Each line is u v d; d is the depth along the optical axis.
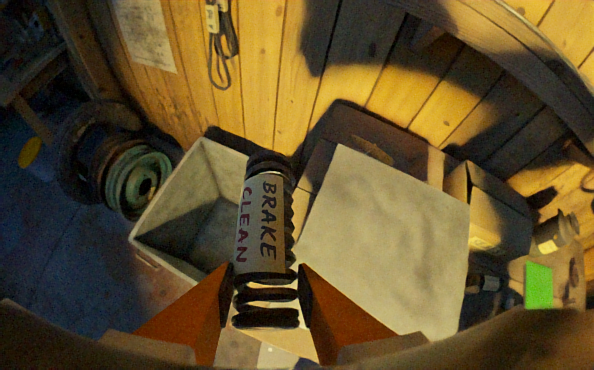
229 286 0.100
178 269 0.673
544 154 0.450
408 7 0.235
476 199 0.418
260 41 0.618
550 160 0.447
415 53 0.468
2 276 0.757
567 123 0.207
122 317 0.941
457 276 0.278
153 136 1.538
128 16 0.660
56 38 0.736
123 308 0.968
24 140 1.338
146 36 0.731
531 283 0.436
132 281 1.054
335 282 0.263
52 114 1.270
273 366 0.948
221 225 1.260
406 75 0.526
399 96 0.586
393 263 0.281
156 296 1.044
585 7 0.131
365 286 0.264
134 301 1.003
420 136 0.659
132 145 1.098
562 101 0.193
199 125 1.154
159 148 1.495
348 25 0.484
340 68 0.595
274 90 0.763
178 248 1.046
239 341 1.003
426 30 0.325
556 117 0.356
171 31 0.685
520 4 0.243
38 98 1.342
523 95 0.385
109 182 0.909
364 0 0.417
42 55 0.714
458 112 0.530
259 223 0.117
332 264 0.274
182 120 1.182
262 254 0.106
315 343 0.076
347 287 0.261
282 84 0.728
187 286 1.103
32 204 1.101
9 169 1.167
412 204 0.329
